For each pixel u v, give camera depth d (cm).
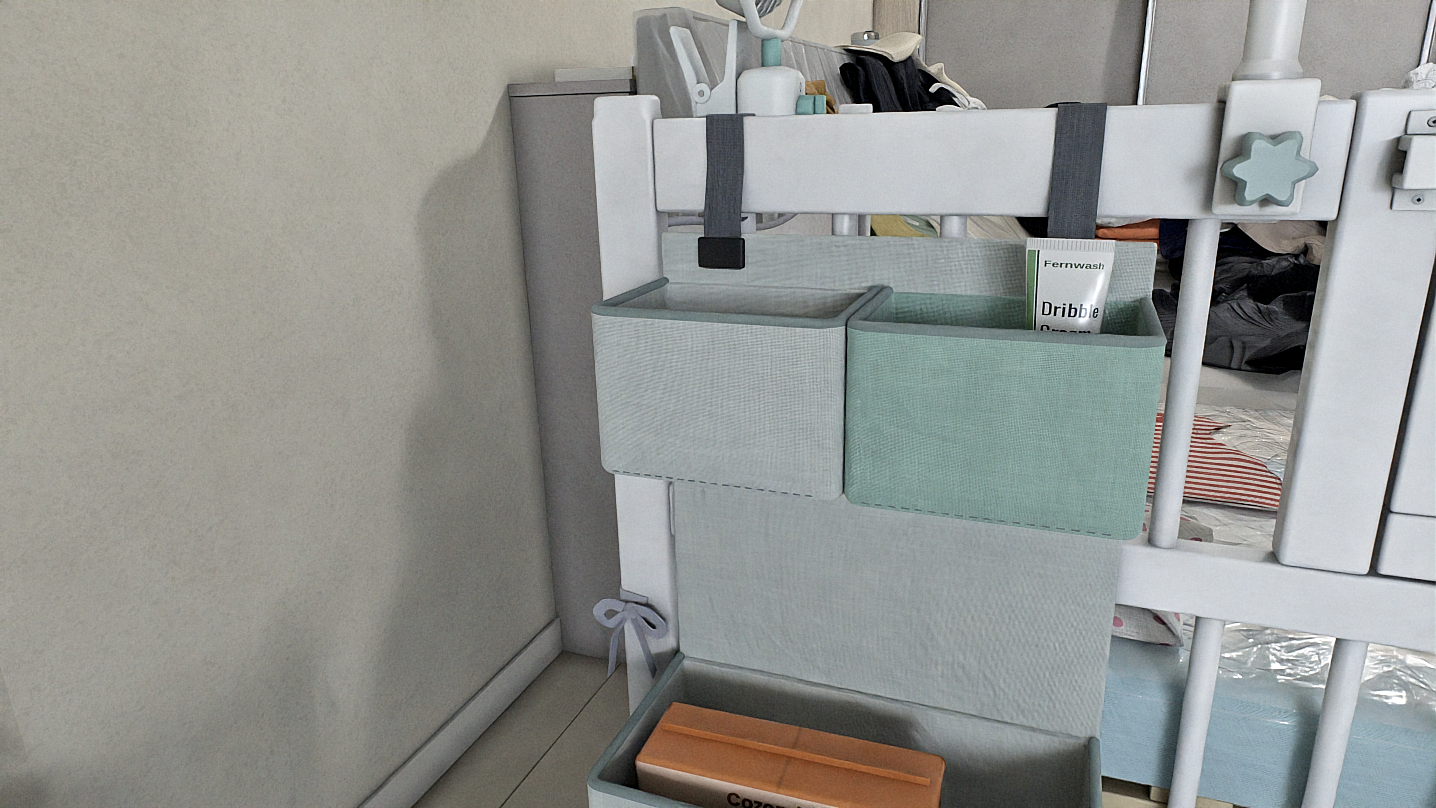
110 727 85.9
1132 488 42.3
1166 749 59.9
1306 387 48.8
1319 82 43.2
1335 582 50.7
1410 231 44.7
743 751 56.7
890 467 46.3
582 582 159.0
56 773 81.4
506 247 139.6
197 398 91.6
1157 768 60.5
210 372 92.7
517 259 142.7
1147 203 48.7
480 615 141.4
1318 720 56.0
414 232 119.7
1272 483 87.4
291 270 101.3
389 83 113.1
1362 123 44.2
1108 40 341.2
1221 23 321.6
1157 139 47.7
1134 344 40.4
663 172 58.6
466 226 129.9
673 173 58.3
